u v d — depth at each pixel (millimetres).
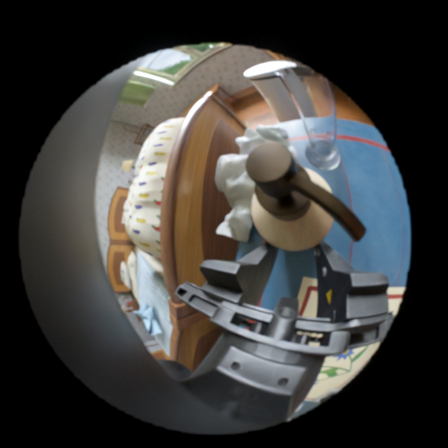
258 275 77
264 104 618
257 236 214
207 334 387
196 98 865
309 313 127
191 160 274
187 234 295
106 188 1272
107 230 1397
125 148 1309
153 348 1693
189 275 310
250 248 224
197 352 353
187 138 246
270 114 608
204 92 733
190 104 959
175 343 273
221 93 786
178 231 275
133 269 1269
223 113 335
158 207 328
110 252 1412
